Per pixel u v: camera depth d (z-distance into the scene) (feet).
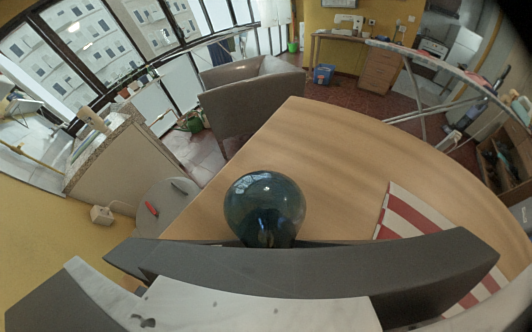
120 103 2.920
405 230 0.191
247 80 2.005
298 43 6.854
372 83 2.937
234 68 2.965
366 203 0.284
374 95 3.246
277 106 2.436
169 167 2.489
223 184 0.493
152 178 2.347
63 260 0.729
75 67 2.424
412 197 0.209
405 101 2.475
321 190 0.358
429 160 0.201
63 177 1.574
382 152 0.310
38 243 0.643
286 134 0.499
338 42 3.095
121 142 1.614
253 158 0.500
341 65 3.984
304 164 0.416
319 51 4.036
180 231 0.464
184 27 3.313
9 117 1.110
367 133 0.361
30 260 0.501
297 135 0.478
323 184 0.363
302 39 6.408
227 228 0.413
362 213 0.279
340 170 0.357
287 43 7.213
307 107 0.529
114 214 2.050
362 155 0.342
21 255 0.465
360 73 3.601
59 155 1.949
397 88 2.828
